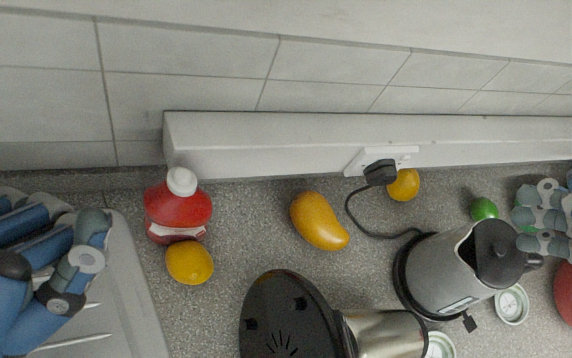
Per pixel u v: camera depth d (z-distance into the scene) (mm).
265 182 801
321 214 786
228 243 765
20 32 380
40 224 478
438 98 682
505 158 897
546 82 721
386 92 626
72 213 504
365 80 584
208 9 416
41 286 469
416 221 953
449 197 998
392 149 693
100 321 674
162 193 570
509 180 1089
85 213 451
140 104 515
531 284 1108
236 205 774
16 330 460
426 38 541
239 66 494
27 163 575
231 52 469
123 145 590
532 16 552
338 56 520
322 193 852
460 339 993
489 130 784
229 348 757
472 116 767
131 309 689
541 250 622
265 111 596
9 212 480
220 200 762
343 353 602
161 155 640
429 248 843
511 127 811
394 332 768
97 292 674
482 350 1022
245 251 778
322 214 787
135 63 449
